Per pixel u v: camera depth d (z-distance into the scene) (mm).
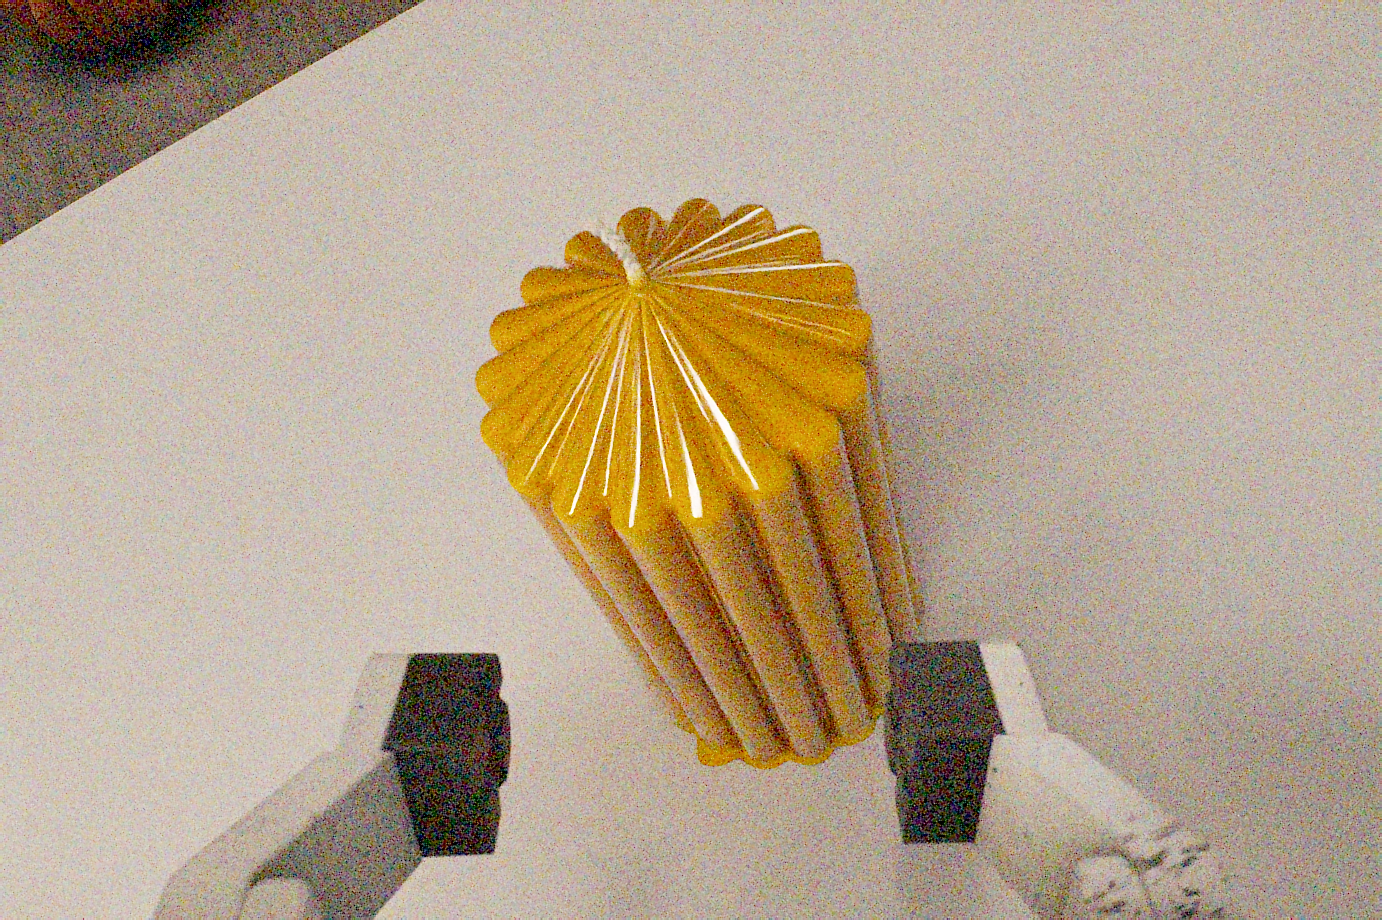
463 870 251
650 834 247
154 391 345
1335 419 263
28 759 288
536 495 165
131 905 262
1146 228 302
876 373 175
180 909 99
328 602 294
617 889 243
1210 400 273
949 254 310
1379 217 289
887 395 291
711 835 244
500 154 366
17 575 319
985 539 266
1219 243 295
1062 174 317
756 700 221
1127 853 104
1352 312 277
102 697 293
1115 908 98
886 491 189
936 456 280
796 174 336
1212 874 101
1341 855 217
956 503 272
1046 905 118
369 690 125
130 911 261
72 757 286
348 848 114
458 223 354
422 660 129
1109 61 335
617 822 250
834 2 372
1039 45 344
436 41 404
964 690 124
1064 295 296
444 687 125
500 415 168
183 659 294
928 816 126
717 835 244
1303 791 225
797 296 167
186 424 335
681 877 241
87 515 325
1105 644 248
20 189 1623
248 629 294
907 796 125
